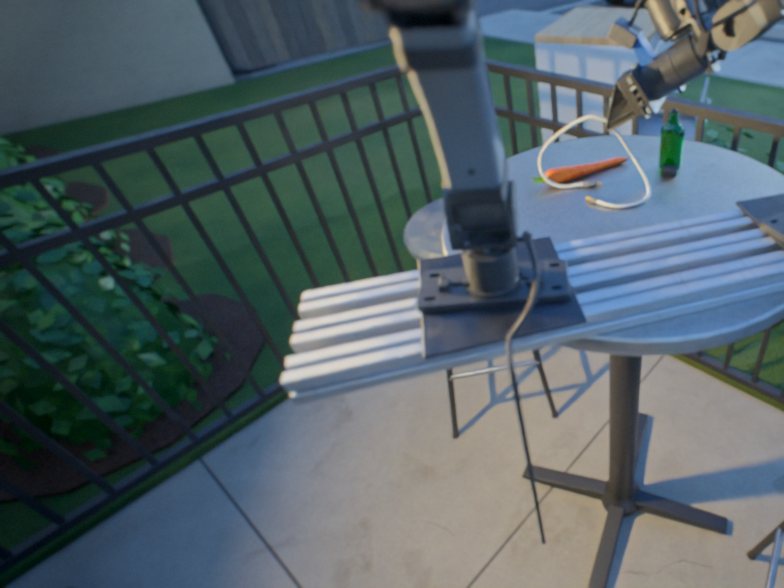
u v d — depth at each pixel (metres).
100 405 1.542
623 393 1.139
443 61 0.387
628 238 0.730
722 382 1.880
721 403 1.803
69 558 1.442
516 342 0.595
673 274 0.653
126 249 2.444
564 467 1.619
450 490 1.565
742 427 1.721
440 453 1.670
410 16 0.407
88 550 1.457
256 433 1.749
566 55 2.623
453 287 0.617
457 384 1.904
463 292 0.609
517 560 1.395
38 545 1.376
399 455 1.667
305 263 1.689
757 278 0.649
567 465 1.624
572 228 0.822
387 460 1.653
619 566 1.376
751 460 1.620
